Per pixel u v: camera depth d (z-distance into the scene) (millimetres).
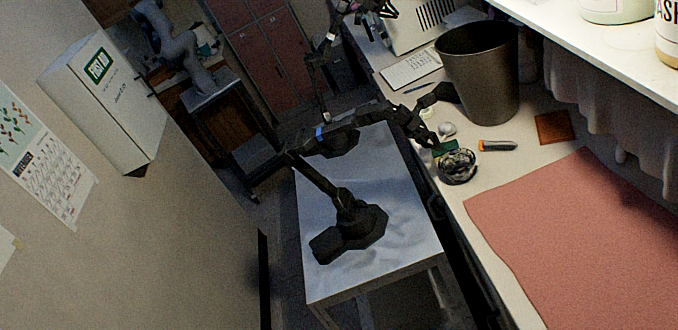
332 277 1498
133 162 1722
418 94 1822
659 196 1049
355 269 1482
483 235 1174
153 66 3734
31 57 1531
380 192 1711
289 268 2694
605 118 893
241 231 2660
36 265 1179
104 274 1409
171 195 2049
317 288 1490
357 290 1449
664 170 765
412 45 2103
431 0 1996
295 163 1423
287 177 3428
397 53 2114
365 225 1539
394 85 1945
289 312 2443
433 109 1700
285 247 2848
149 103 1900
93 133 1630
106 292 1382
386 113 1259
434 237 1442
